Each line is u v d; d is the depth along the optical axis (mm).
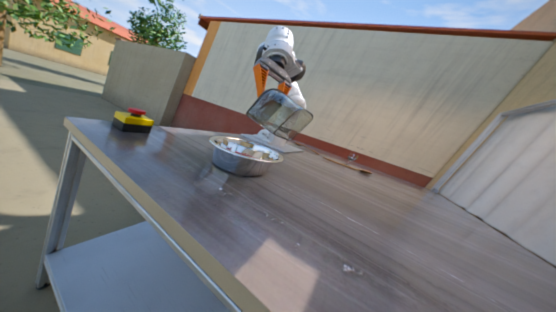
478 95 1459
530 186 705
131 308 477
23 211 835
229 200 292
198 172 359
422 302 207
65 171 459
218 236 208
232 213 260
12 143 1325
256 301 153
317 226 299
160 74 3065
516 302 266
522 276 360
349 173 903
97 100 3688
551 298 310
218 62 2728
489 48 1429
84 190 1089
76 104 2898
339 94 1944
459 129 1513
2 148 1233
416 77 1641
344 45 1916
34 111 2058
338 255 242
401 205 607
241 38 2529
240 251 196
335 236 287
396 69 1709
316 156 1134
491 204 834
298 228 276
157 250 663
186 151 458
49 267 511
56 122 1949
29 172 1091
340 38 1934
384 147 1759
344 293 185
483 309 228
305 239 254
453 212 768
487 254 417
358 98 1860
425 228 458
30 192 951
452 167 1237
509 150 936
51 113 2164
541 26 1597
